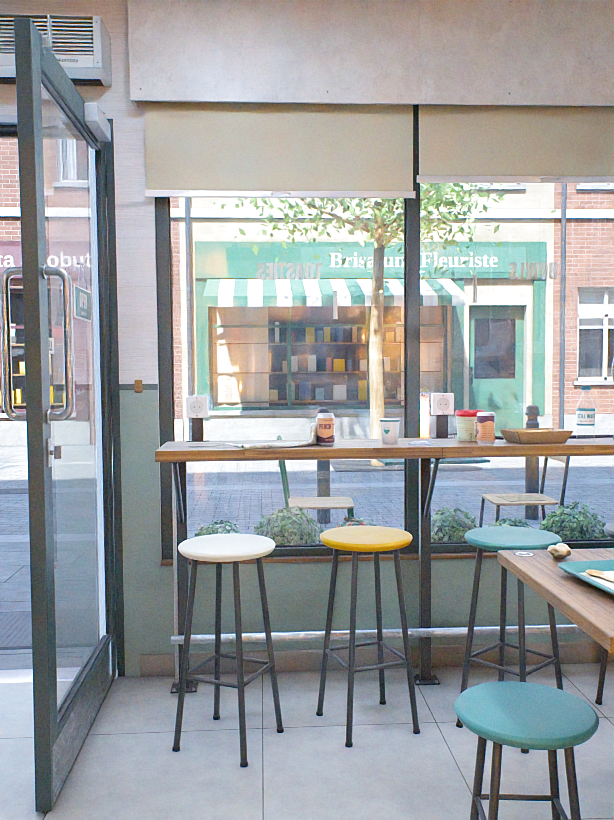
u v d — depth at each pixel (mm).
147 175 3034
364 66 3006
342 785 2328
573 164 3129
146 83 2962
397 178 3091
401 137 3084
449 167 3101
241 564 3170
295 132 3059
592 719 1742
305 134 3061
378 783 2338
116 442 3119
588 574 1833
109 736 2653
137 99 2963
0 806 2239
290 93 2995
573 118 3120
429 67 3021
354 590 2584
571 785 1715
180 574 3007
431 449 2765
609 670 3196
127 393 3107
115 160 3058
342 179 3079
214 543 2587
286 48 2986
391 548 2562
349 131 3071
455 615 3233
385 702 2884
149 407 3115
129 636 3158
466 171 3106
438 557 3198
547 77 3050
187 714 2814
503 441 2949
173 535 3071
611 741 2593
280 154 3060
